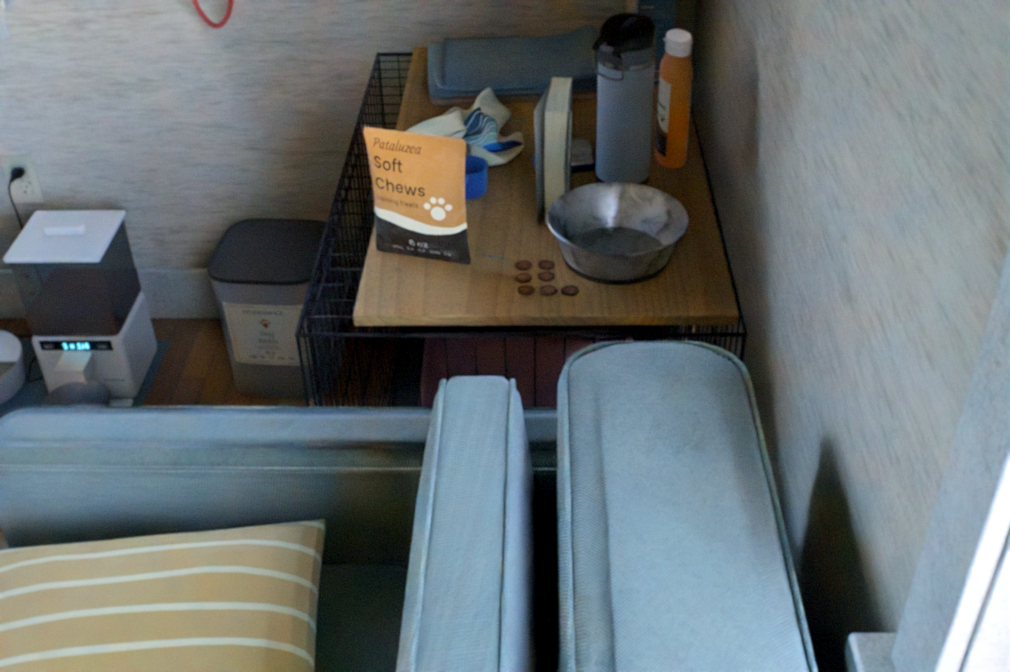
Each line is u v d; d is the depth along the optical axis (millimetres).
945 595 767
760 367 1526
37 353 2299
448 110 1951
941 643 774
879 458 981
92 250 2176
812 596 1225
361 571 1395
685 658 865
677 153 1753
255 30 2209
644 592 918
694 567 938
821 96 1184
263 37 2217
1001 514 692
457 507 1047
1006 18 703
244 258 2257
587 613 916
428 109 1955
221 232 2486
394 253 1589
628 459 1044
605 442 1064
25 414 1419
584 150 1790
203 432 1386
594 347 1212
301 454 1364
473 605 955
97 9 2189
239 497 1379
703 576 930
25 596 1219
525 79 1965
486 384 1188
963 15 777
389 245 1580
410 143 1473
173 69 2261
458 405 1162
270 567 1261
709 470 1030
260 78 2269
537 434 1372
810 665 879
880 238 978
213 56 2243
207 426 1395
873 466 999
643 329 2522
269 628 1189
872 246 1002
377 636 1308
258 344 2291
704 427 1077
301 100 2296
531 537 1109
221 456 1364
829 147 1152
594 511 1005
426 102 1978
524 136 1867
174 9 2186
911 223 894
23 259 2162
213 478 1361
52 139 2359
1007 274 665
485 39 2101
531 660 999
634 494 1007
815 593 1211
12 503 1396
